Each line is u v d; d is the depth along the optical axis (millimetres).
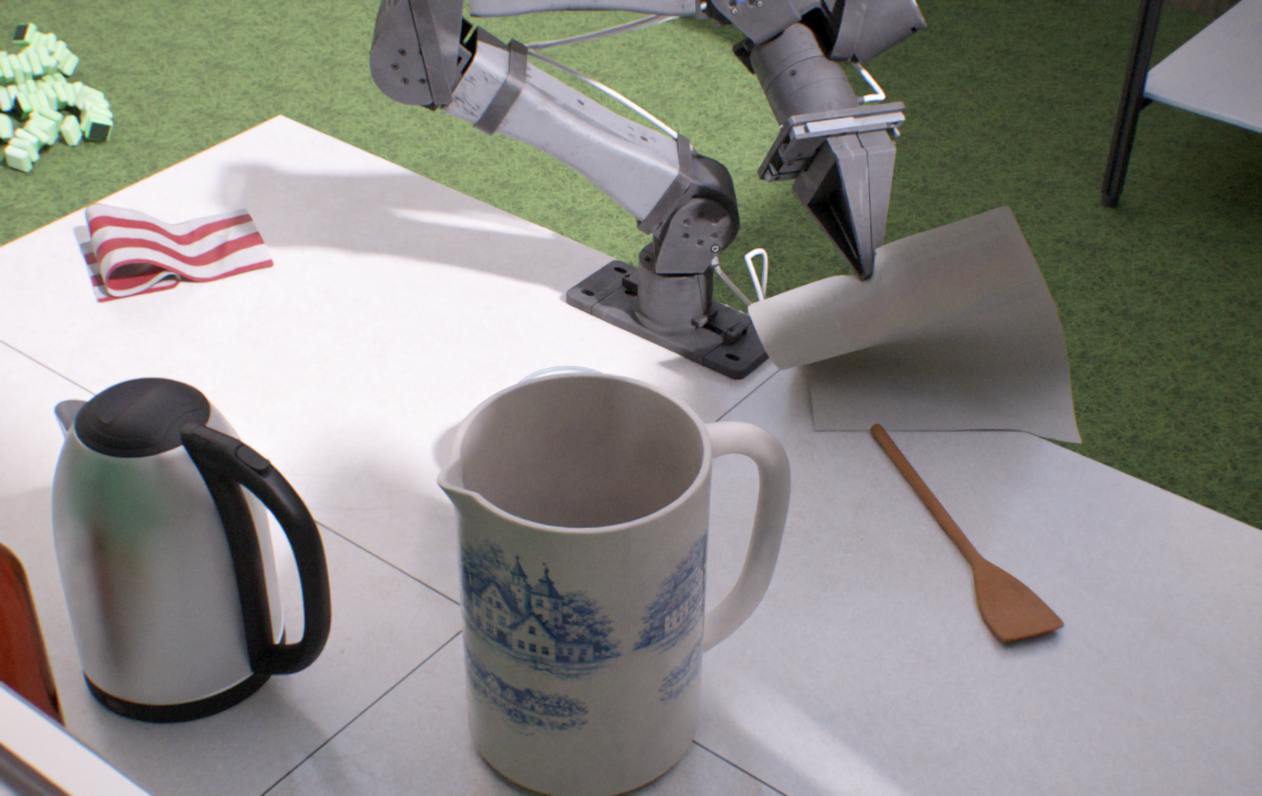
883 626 1177
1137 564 1232
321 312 1478
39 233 1575
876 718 1109
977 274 1291
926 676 1139
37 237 1569
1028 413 1388
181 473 1012
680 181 1354
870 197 1268
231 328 1456
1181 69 3156
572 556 925
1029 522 1267
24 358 1417
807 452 1330
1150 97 3084
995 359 1403
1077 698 1126
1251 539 1256
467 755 1079
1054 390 1396
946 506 1281
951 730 1102
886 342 1353
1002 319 1343
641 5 1269
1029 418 1382
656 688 1006
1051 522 1268
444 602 1190
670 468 1043
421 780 1062
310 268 1535
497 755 1049
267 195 1637
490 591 968
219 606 1059
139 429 1007
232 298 1493
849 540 1248
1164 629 1179
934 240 1267
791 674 1139
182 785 1058
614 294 1489
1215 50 3221
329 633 1071
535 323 1469
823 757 1081
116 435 1006
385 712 1107
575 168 1346
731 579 1212
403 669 1138
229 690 1099
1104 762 1083
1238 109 3029
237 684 1102
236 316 1471
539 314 1481
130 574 1024
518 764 1038
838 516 1269
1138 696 1129
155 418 1013
